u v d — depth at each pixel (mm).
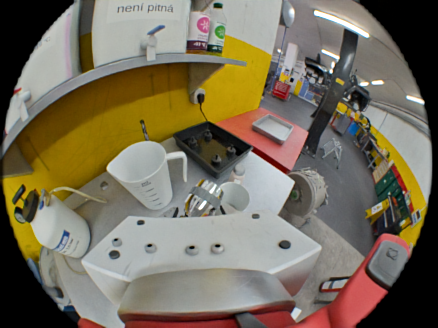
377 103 2600
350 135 4544
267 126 841
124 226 62
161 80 432
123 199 366
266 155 626
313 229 1150
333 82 1247
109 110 340
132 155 322
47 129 146
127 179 318
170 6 115
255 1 323
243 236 60
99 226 272
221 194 150
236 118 872
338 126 3762
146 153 349
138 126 483
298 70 7380
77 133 270
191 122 721
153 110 496
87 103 253
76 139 275
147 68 354
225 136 652
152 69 371
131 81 342
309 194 1002
